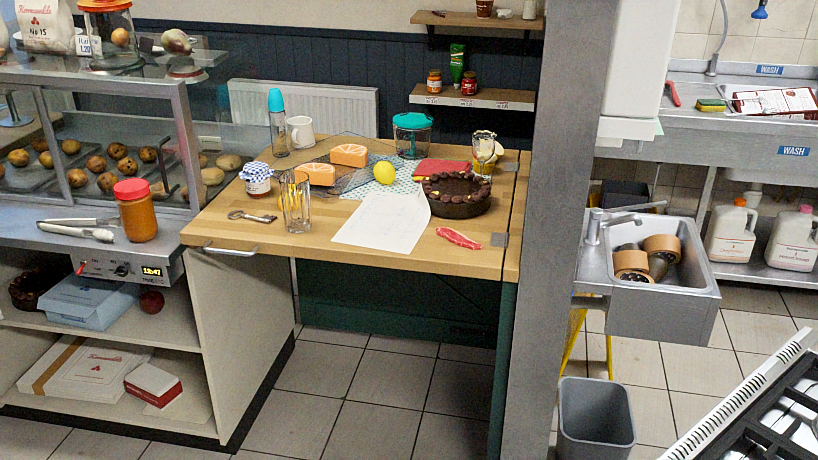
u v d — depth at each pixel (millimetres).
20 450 2243
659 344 2753
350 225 1731
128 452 2238
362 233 1695
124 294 2077
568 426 2239
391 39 3263
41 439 2285
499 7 3094
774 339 2785
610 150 2669
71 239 1739
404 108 3438
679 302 1556
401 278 2462
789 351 1292
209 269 1898
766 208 3320
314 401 2451
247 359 2240
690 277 1712
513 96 3174
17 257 2275
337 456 2228
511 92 3228
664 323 1593
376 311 2555
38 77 1696
